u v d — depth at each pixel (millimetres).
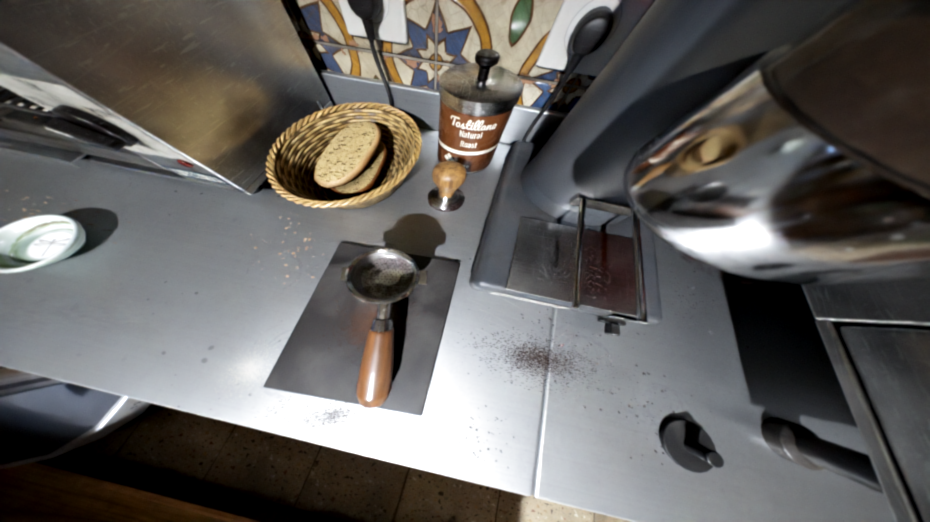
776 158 60
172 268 247
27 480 686
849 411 221
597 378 222
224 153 227
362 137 271
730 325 252
